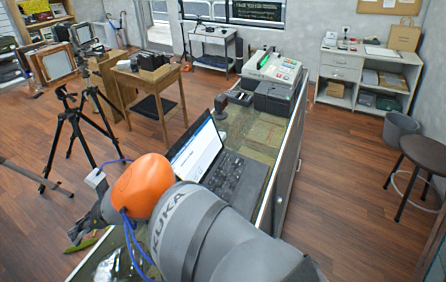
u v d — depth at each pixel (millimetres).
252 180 836
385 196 1636
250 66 1420
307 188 1709
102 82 2312
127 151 2135
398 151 1993
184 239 340
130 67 2012
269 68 1414
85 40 1764
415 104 2170
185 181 448
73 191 1788
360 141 2112
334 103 2569
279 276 233
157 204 410
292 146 1336
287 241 1403
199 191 411
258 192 792
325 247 1370
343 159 1936
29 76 1545
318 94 2754
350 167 1861
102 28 4886
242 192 794
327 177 1786
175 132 2347
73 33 1672
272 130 1101
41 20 3817
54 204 1704
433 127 1774
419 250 1351
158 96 1913
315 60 2955
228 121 1179
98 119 2606
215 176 859
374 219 1502
